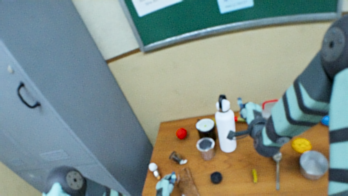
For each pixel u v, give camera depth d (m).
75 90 0.670
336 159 0.152
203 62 0.795
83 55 0.710
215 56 0.760
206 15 0.613
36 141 0.751
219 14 0.599
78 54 0.681
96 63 0.794
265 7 0.532
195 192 0.737
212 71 0.822
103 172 0.855
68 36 0.623
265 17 0.562
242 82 0.832
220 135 0.768
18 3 0.401
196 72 0.844
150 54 0.808
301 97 0.222
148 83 0.940
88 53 0.740
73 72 0.658
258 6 0.537
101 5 0.640
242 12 0.571
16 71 0.459
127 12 0.641
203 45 0.730
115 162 0.899
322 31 0.534
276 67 0.726
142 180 1.148
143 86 0.960
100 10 0.659
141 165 1.154
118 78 0.940
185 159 0.885
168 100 1.007
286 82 0.768
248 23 0.593
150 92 0.984
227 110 0.665
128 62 0.857
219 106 0.653
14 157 0.934
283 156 0.699
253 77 0.797
